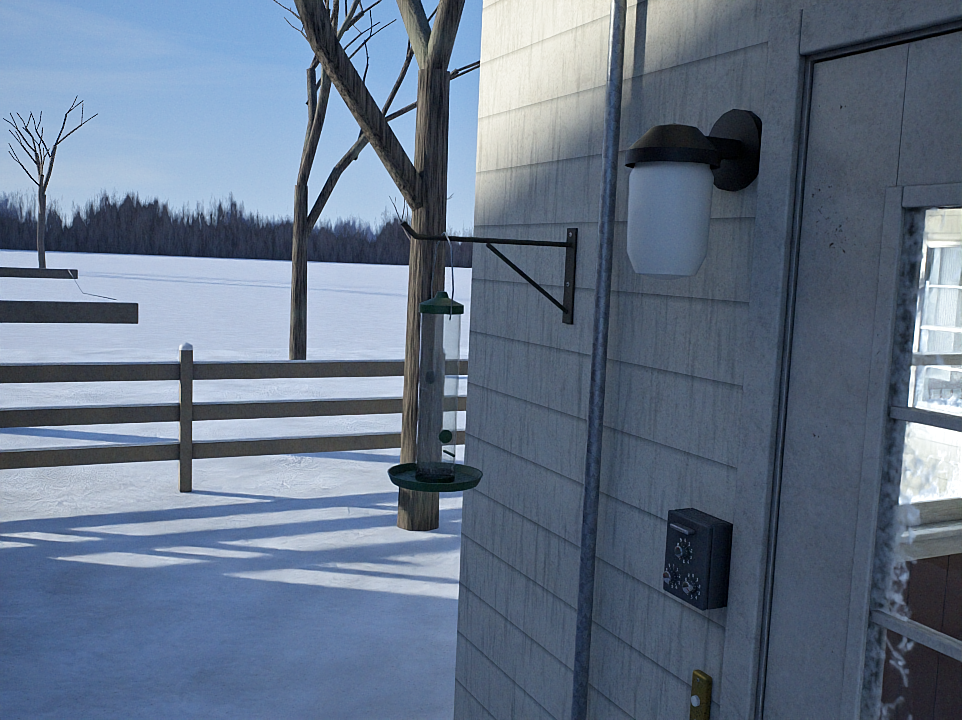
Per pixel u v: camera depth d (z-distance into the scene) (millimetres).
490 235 1958
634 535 1504
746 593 1249
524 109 1820
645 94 1466
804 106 1169
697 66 1353
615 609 1554
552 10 1721
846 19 1089
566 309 1672
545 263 1752
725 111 1300
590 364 1616
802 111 1172
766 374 1212
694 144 1176
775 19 1191
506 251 1894
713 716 1334
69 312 3075
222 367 8197
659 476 1443
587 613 1572
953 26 981
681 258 1196
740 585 1259
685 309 1383
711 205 1220
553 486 1733
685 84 1378
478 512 2022
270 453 8474
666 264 1201
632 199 1221
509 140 1878
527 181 1812
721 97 1307
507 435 1897
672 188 1182
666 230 1189
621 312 1531
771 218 1201
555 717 1734
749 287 1260
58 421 7664
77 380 7691
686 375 1382
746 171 1243
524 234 1825
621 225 1529
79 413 7727
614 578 1556
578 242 1648
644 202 1200
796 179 1182
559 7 1698
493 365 1951
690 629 1379
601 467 1588
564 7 1683
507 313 1892
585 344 1630
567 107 1677
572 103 1661
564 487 1698
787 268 1190
